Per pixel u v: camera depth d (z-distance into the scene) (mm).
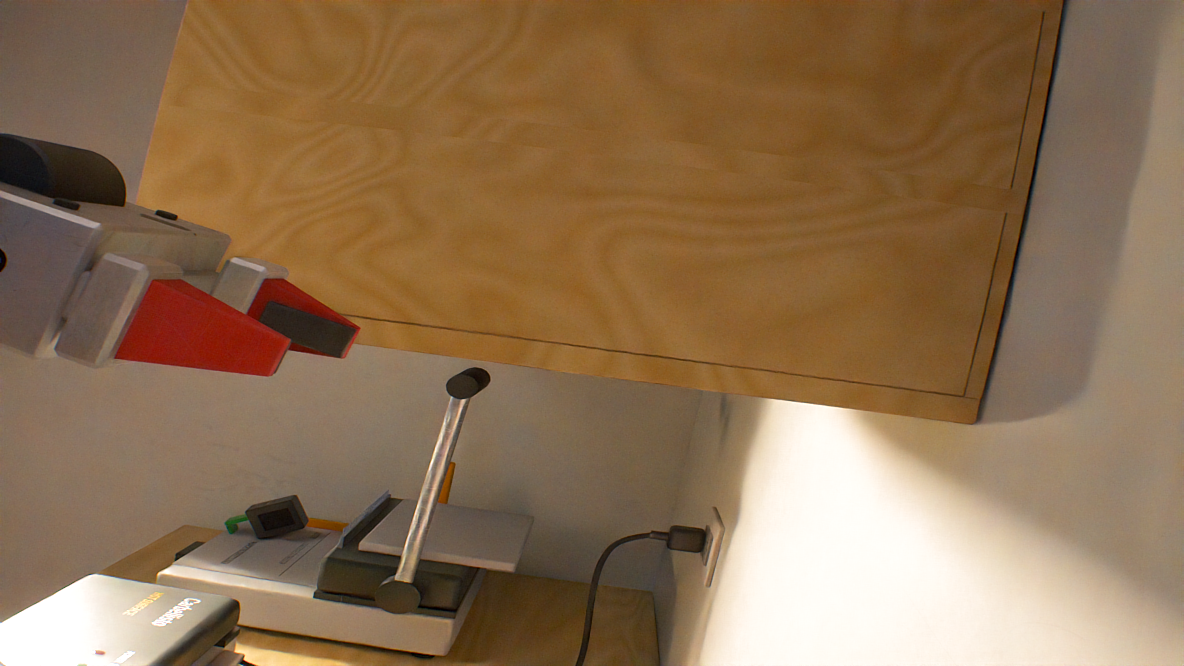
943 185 461
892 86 459
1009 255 463
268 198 464
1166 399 310
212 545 1472
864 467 647
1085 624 323
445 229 464
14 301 277
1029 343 431
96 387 1790
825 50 459
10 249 276
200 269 349
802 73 459
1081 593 332
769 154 461
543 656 1390
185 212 465
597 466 1789
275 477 1795
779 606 787
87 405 1792
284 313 347
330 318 349
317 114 462
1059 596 347
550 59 460
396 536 1411
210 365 280
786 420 949
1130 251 355
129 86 1763
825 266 464
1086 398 366
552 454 1788
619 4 459
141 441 1794
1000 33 457
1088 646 317
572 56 460
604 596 1710
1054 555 360
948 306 464
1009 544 401
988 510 432
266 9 460
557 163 462
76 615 1044
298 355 1784
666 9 458
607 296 465
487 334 467
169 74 462
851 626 586
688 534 1221
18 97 1766
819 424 807
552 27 459
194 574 1329
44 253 276
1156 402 316
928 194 461
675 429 1784
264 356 284
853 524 639
